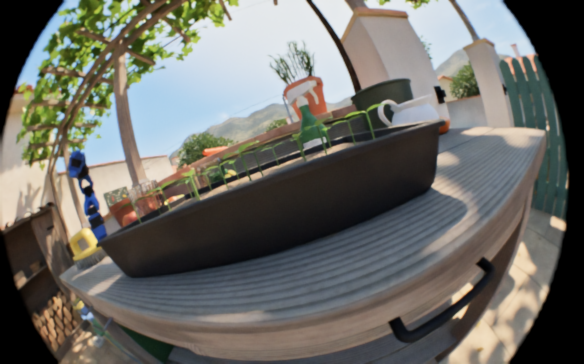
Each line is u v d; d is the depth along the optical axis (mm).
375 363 276
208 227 89
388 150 80
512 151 58
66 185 1129
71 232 1079
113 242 91
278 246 97
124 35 469
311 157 203
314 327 53
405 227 76
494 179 57
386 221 90
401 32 397
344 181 84
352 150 74
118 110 602
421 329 58
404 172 85
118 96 582
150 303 74
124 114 623
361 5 448
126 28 440
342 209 91
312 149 271
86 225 873
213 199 78
